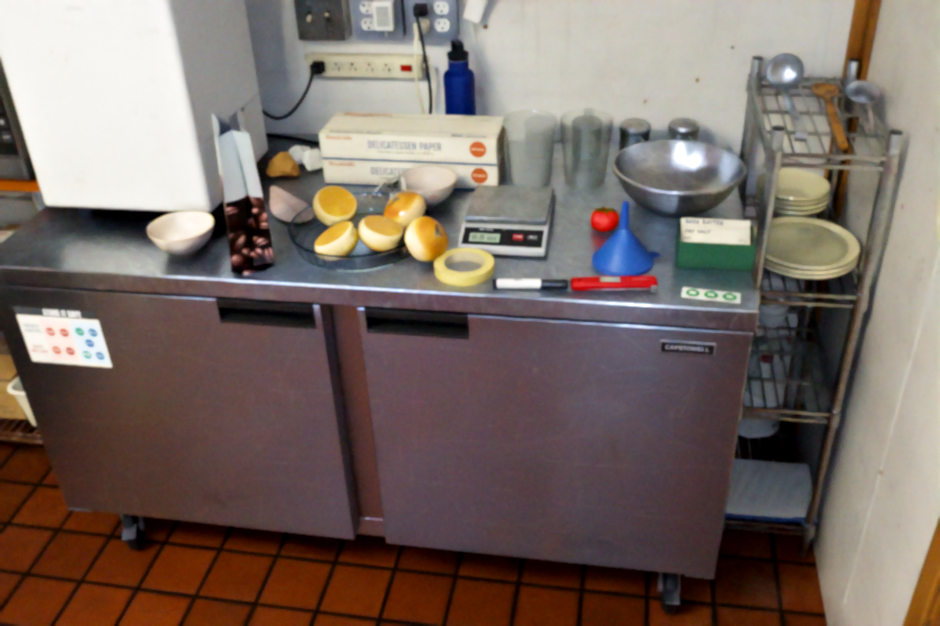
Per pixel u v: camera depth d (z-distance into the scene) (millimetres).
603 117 2222
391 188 1932
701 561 1928
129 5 1661
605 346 1681
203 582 2242
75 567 2294
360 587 2210
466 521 1984
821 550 2173
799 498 2238
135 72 1731
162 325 1837
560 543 1971
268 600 2186
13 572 2287
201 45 1786
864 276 1809
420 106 2167
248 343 1823
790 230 2005
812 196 2103
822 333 2320
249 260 1757
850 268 1877
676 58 2116
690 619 2094
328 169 2064
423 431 1867
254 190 1680
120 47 1709
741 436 2621
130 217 1984
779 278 2275
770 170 1728
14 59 1760
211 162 1862
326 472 1978
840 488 2032
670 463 1801
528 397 1774
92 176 1874
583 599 2156
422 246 1717
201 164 1822
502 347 1722
